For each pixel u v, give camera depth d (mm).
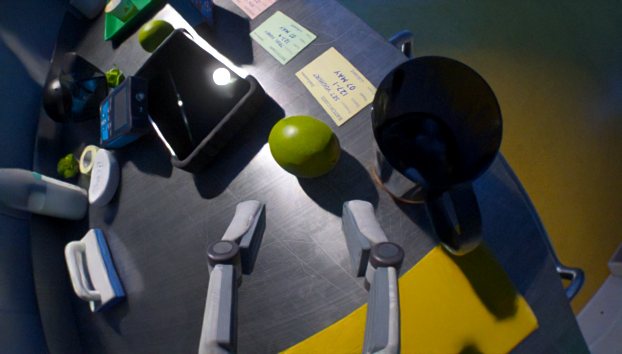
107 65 571
